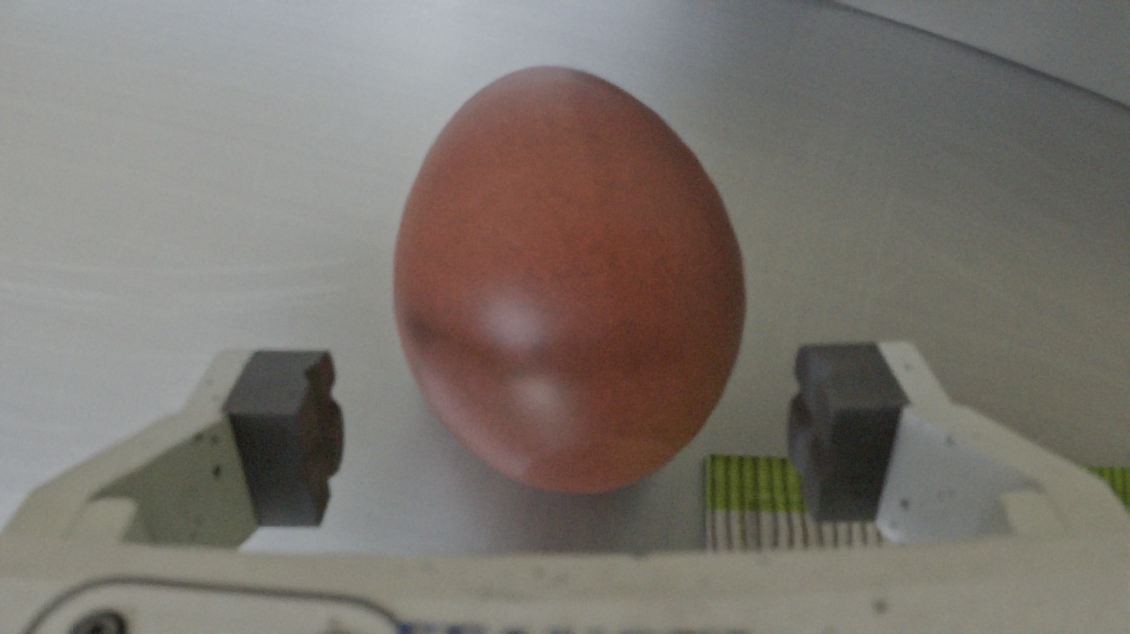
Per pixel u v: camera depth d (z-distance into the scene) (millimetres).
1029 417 180
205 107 191
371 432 168
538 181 124
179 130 188
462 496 165
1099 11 187
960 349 184
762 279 186
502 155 128
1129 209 202
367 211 184
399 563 65
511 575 63
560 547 163
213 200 183
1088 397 183
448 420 135
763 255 188
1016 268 193
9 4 198
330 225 183
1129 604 56
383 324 176
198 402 99
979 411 179
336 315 176
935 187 198
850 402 97
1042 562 61
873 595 59
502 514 165
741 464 168
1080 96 214
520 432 125
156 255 177
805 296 185
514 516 165
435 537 162
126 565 64
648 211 123
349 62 198
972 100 209
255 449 100
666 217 124
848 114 203
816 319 184
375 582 62
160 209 181
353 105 193
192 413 97
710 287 127
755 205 192
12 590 60
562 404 121
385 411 170
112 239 178
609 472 130
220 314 174
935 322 186
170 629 57
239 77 194
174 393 168
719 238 131
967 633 56
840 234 192
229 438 98
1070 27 196
